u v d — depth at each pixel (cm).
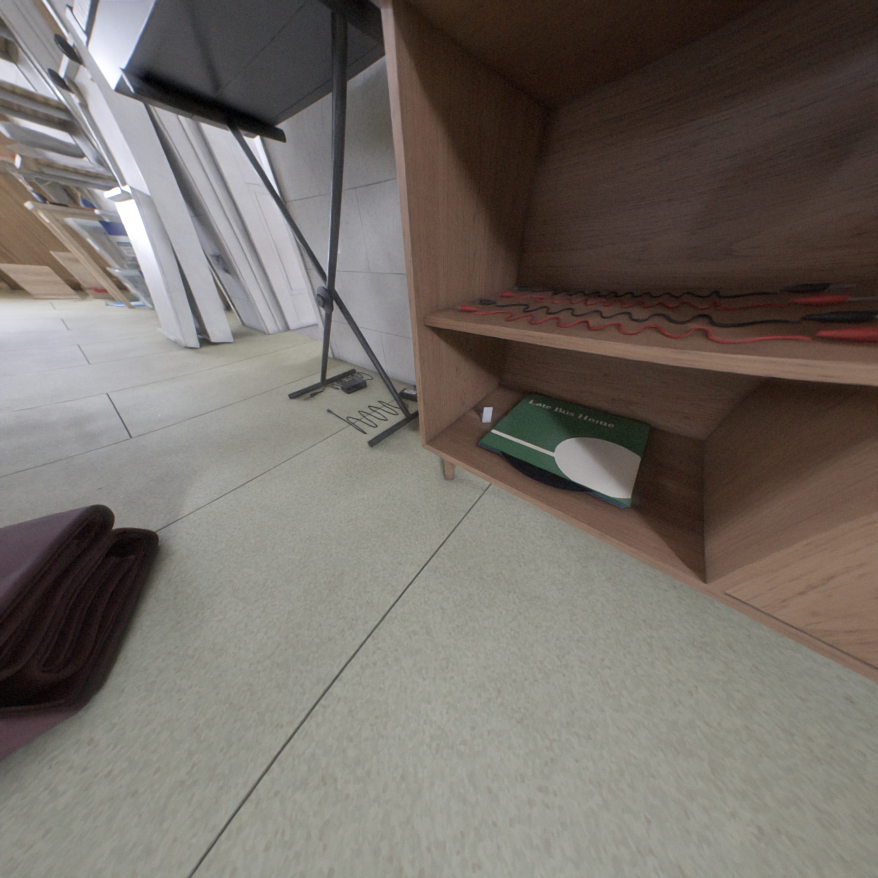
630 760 33.9
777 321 30.1
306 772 33.8
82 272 318.5
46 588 42.1
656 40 37.5
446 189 38.1
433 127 33.2
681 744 34.9
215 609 48.5
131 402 116.1
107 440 93.5
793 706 38.0
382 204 81.8
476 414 72.4
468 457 58.1
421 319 44.4
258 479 74.8
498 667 40.1
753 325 30.2
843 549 26.2
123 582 51.1
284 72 59.2
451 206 40.0
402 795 32.2
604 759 33.8
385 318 108.1
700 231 45.4
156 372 143.7
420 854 29.8
